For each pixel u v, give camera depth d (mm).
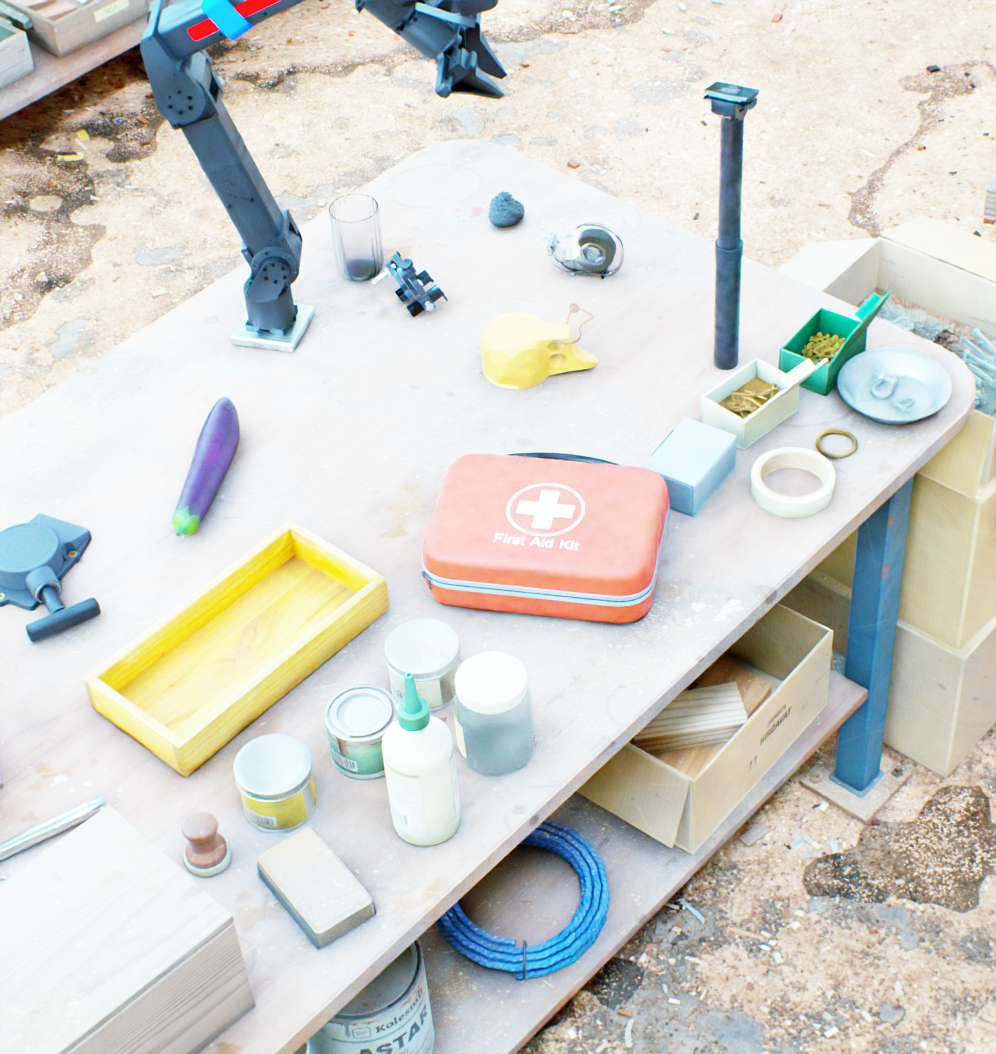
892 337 2525
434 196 2807
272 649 2186
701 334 2551
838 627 2941
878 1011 2695
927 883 2840
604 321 2582
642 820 2576
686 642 2172
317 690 2154
